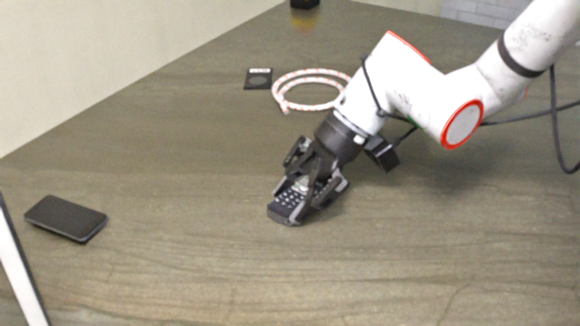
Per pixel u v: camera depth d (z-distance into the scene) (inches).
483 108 30.03
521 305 28.36
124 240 33.89
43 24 47.84
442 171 38.67
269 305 29.29
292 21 63.68
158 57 61.07
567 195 35.78
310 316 28.57
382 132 43.20
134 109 47.74
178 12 61.71
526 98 46.93
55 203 35.94
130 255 32.77
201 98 48.92
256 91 49.62
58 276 31.38
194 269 31.69
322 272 31.17
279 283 30.59
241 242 33.47
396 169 39.09
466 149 40.81
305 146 36.15
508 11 127.25
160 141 43.28
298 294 29.87
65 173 40.08
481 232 33.28
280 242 33.36
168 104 48.25
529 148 40.58
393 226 34.14
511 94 30.61
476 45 56.55
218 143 42.74
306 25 62.48
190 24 63.88
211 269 31.65
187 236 34.06
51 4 47.94
